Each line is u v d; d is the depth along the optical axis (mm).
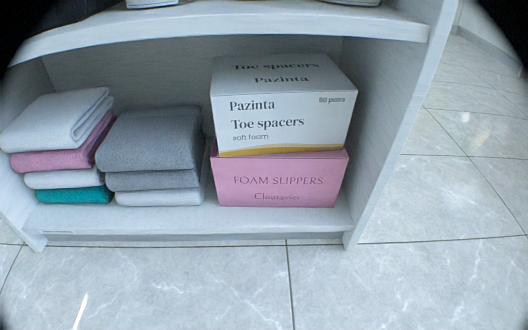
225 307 434
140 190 454
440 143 779
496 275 465
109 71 510
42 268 472
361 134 416
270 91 326
